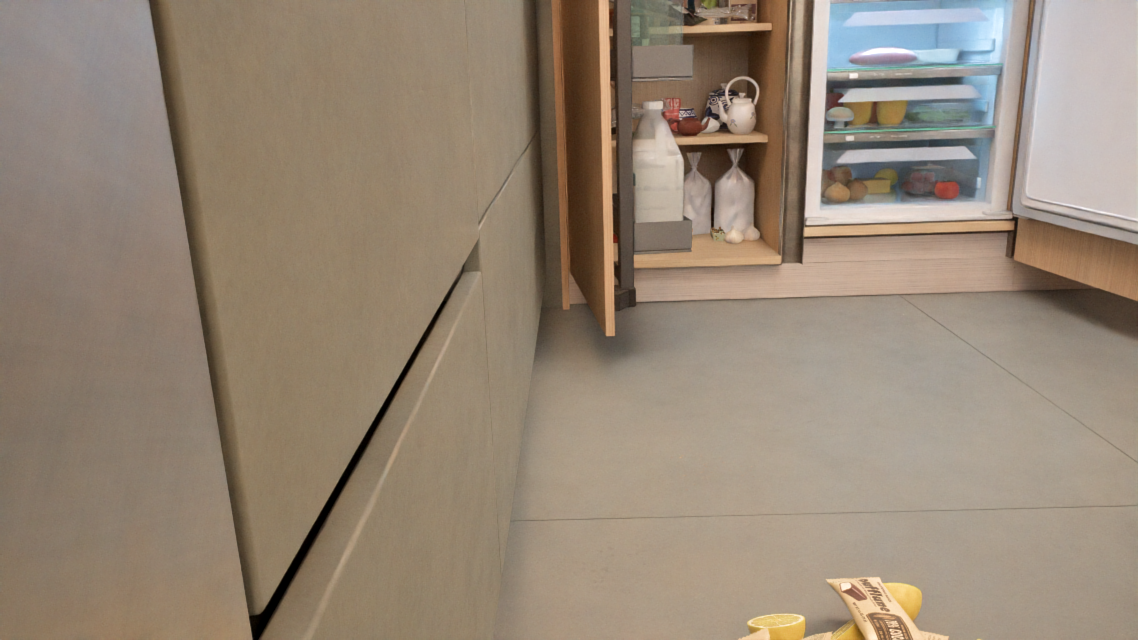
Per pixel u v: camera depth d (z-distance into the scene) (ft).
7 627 0.472
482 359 2.698
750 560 3.747
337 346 1.118
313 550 1.154
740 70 8.909
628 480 4.511
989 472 4.459
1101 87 6.207
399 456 1.468
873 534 3.917
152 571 0.630
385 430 1.536
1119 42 6.012
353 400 1.188
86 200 0.560
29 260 0.500
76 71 0.553
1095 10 6.214
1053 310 7.213
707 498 4.295
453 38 2.265
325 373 1.063
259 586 0.834
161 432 0.649
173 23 0.688
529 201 5.445
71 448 0.535
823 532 3.948
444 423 1.942
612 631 3.307
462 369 2.252
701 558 3.775
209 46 0.754
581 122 6.324
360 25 1.287
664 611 3.417
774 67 7.699
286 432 0.919
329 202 1.102
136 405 0.614
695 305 7.744
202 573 0.711
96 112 0.574
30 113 0.505
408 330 1.574
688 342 6.718
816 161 7.556
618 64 5.542
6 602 0.472
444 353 1.972
